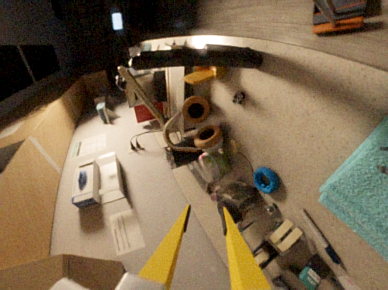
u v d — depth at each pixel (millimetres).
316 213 184
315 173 181
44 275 127
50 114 662
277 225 264
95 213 520
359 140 110
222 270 380
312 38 579
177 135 879
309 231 199
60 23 1873
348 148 125
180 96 488
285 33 722
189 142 478
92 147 863
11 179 295
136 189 646
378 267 82
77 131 1012
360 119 104
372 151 87
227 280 350
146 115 1013
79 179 540
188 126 667
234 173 422
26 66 1014
